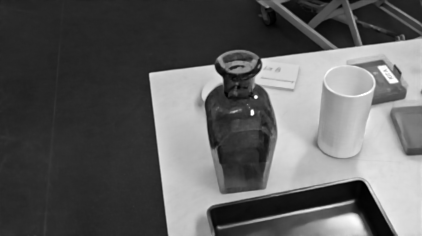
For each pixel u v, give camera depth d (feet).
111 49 8.183
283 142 3.174
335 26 8.418
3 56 8.150
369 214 2.737
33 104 7.323
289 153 3.108
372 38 8.153
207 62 7.865
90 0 9.242
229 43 8.189
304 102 3.422
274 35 8.300
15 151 6.691
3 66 7.968
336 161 3.051
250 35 8.322
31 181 6.326
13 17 8.935
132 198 6.089
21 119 7.113
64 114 7.154
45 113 7.182
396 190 2.887
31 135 6.887
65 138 6.826
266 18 8.346
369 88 2.909
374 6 8.793
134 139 6.769
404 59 3.705
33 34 8.551
